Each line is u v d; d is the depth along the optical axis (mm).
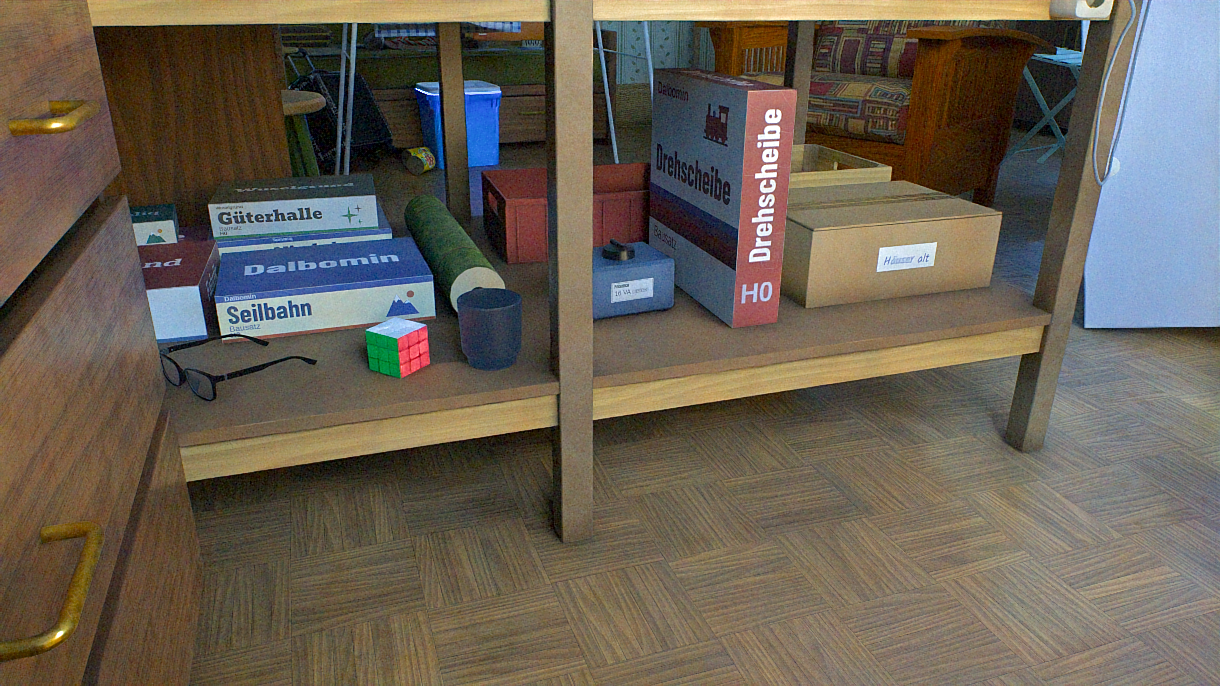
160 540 751
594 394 1140
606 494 1318
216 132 1740
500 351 1119
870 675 974
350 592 1101
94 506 570
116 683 567
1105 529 1239
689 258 1399
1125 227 1865
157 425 841
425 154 3520
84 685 529
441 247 1402
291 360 1161
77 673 495
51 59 597
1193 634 1037
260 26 1696
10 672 403
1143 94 1772
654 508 1283
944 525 1247
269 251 1387
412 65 3741
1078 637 1032
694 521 1253
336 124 3361
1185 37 1708
